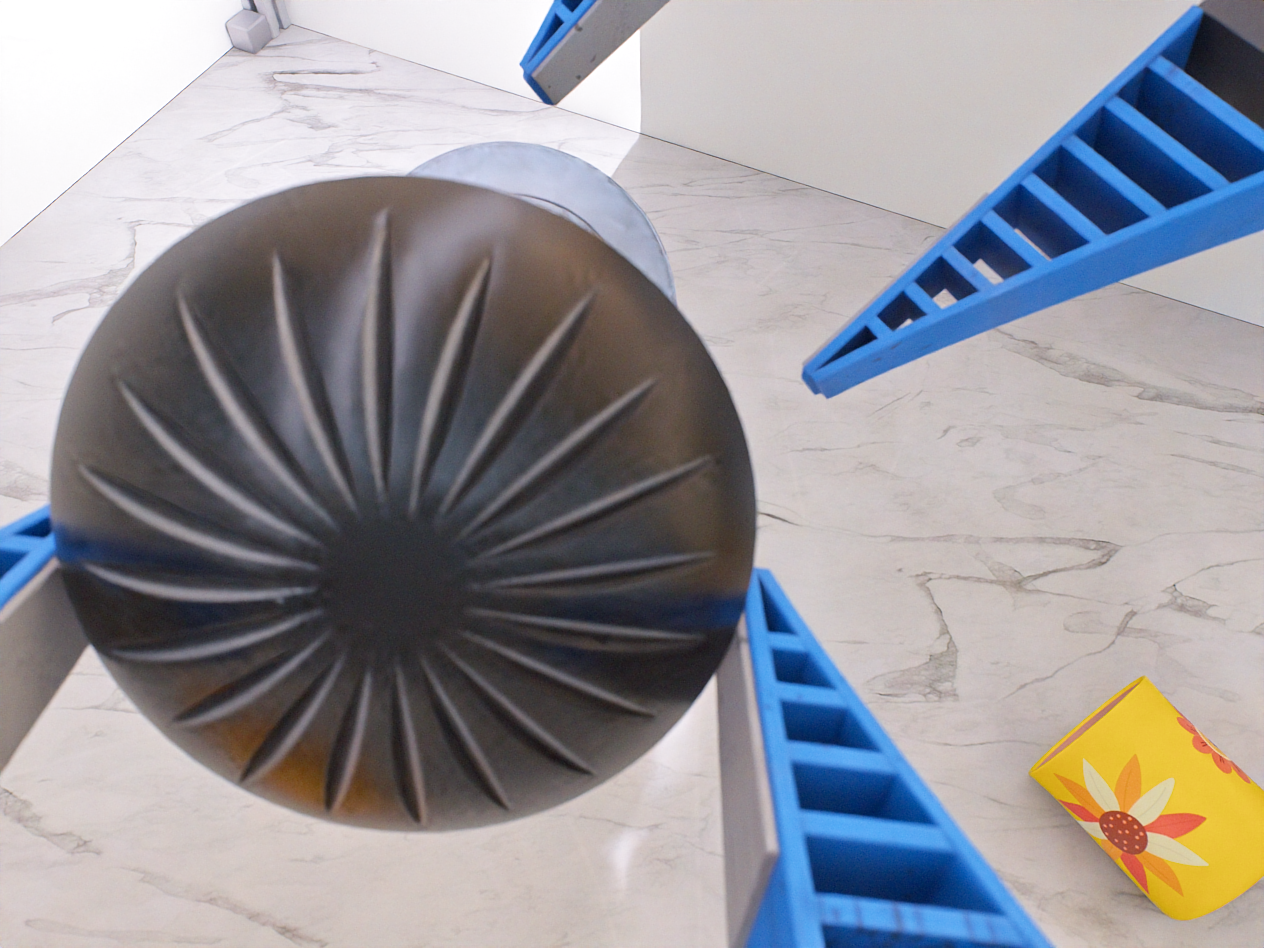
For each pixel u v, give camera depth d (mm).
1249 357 752
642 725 105
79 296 771
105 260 794
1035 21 663
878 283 791
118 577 94
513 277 90
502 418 88
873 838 84
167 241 807
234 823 552
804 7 727
